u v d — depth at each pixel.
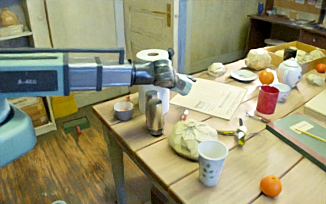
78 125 2.249
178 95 1.128
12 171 1.795
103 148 2.059
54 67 0.617
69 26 2.247
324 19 2.990
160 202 1.187
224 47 3.658
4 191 1.620
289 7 3.326
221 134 0.884
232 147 0.826
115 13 2.443
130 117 0.990
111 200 1.596
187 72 3.382
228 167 0.743
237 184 0.683
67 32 2.259
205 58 3.510
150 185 1.714
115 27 2.521
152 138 0.872
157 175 0.722
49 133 2.232
